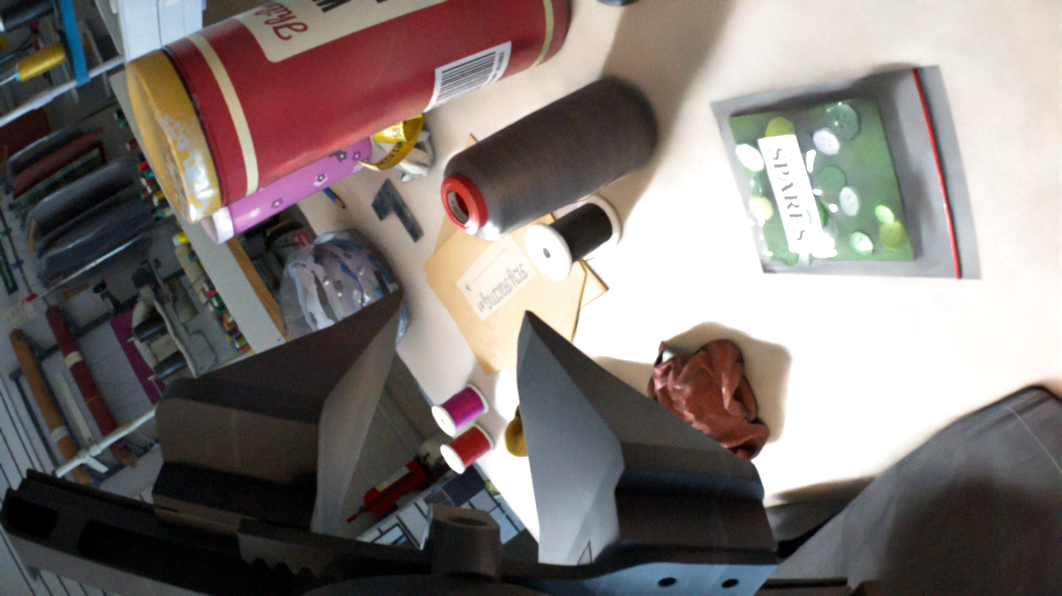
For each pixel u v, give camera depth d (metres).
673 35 0.310
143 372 3.196
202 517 0.107
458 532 0.096
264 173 0.283
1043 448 0.234
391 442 3.851
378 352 0.152
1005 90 0.199
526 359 0.174
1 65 3.779
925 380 0.290
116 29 1.214
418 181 0.577
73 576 0.100
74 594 2.887
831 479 0.372
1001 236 0.228
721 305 0.379
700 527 0.112
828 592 0.128
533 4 0.333
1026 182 0.209
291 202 0.588
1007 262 0.230
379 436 3.841
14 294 3.348
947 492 0.277
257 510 0.108
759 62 0.282
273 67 0.262
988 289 0.243
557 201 0.322
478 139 0.479
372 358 0.146
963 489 0.271
